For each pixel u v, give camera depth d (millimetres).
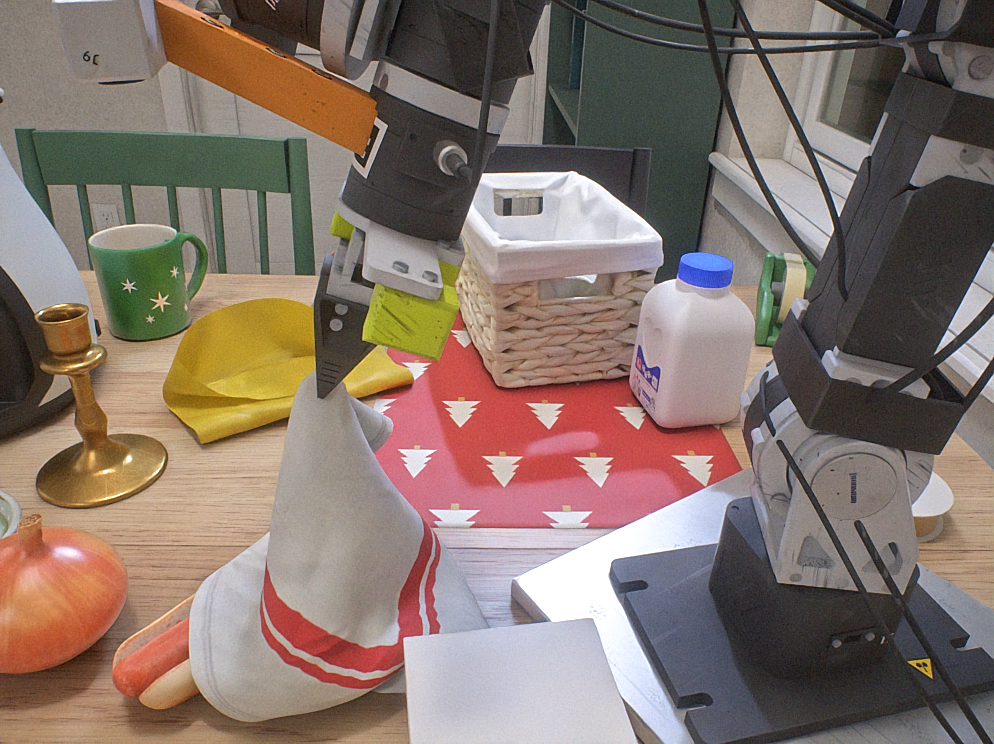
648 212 1454
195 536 493
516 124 2147
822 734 365
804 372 334
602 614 429
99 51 230
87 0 223
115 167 1020
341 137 294
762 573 379
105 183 1030
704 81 1340
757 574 384
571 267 620
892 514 336
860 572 354
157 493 530
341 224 332
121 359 702
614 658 402
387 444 595
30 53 1958
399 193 296
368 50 283
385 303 257
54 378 589
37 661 367
